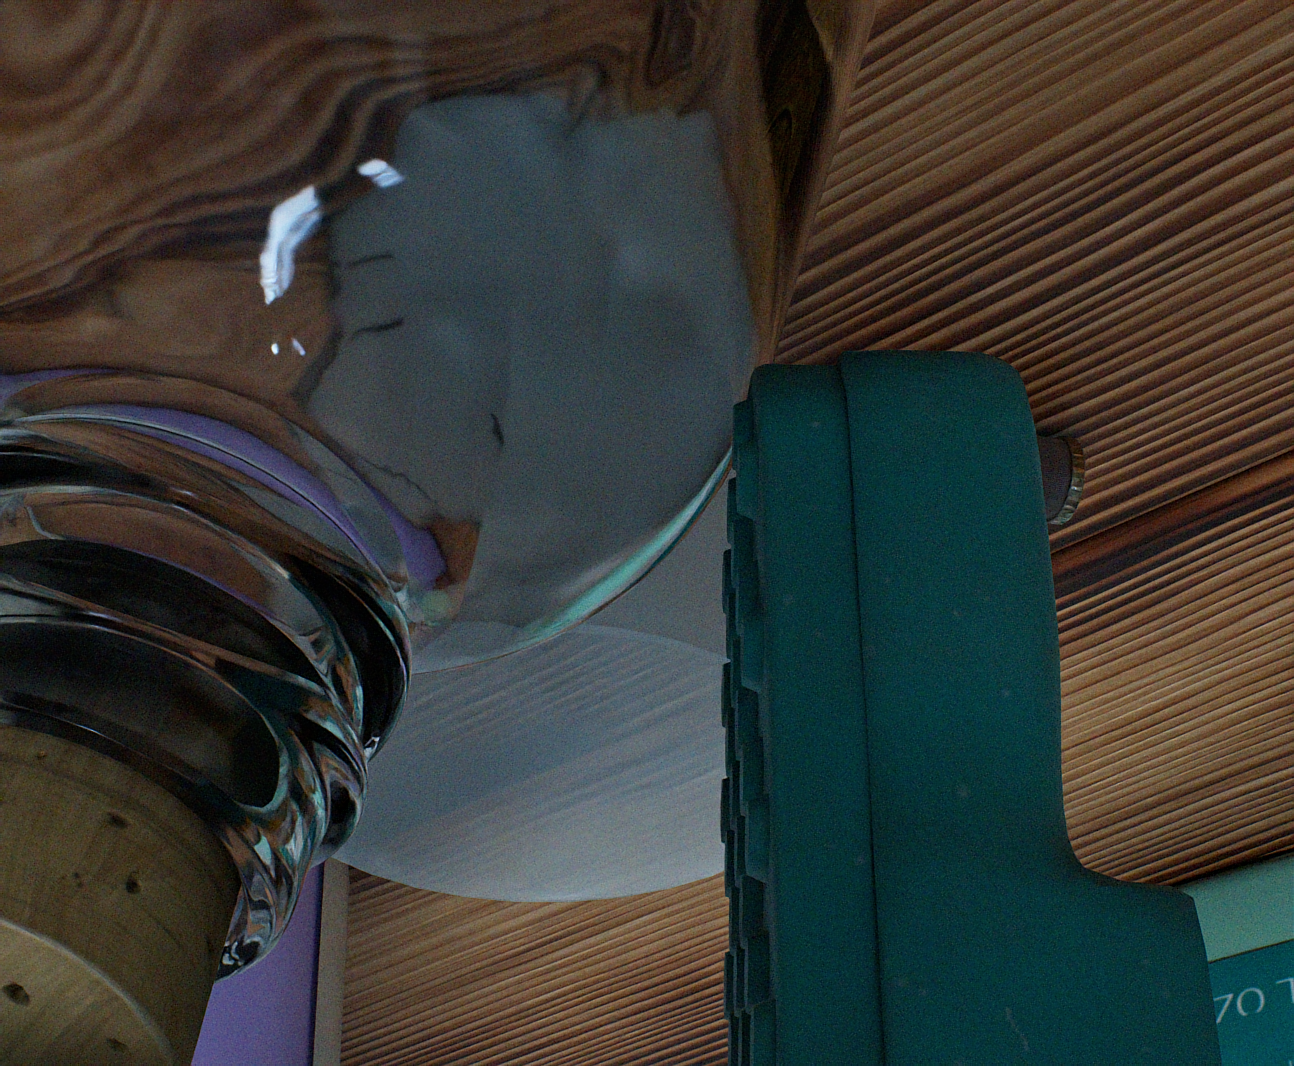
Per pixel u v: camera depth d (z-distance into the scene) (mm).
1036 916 111
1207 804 501
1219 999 505
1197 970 111
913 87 365
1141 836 510
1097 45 359
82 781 118
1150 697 475
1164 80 364
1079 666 468
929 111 368
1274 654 465
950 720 118
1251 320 400
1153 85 365
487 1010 561
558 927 535
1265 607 455
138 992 115
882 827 114
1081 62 362
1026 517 125
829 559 123
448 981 551
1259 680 471
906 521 123
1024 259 390
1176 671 469
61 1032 117
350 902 528
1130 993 110
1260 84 365
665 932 537
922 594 121
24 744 118
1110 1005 109
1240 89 365
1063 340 404
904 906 111
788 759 117
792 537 124
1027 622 122
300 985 453
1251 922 508
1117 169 377
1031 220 384
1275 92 366
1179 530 439
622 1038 570
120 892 116
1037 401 414
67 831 116
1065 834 116
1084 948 111
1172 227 385
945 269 392
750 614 123
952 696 118
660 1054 576
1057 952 111
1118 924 112
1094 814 504
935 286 395
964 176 378
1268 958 503
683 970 548
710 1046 573
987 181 378
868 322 401
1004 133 371
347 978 550
